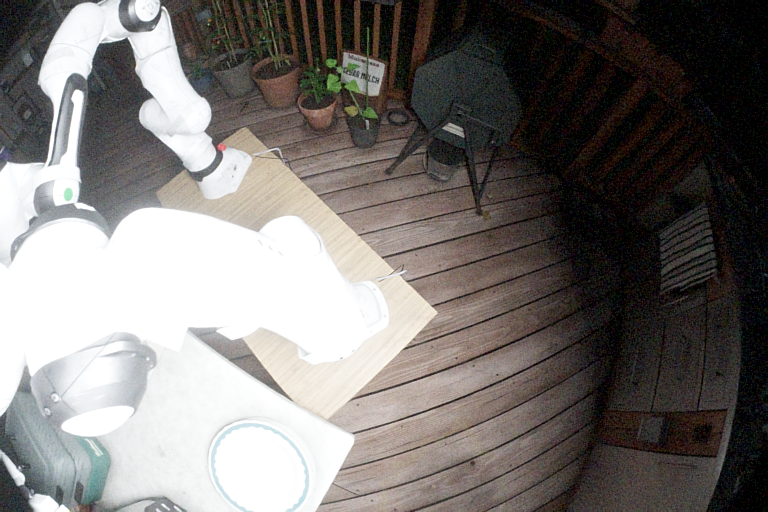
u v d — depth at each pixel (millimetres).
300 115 1885
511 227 1615
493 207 1660
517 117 1026
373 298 719
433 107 1191
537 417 1213
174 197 879
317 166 1709
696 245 842
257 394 563
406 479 1094
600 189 1696
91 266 154
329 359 386
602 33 853
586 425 1191
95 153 1759
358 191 1648
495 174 1761
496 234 1591
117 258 155
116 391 133
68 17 170
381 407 1223
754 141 2768
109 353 134
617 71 987
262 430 490
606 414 1101
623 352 1209
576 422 1195
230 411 542
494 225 1612
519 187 1735
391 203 1629
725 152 796
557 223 1651
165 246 172
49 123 1767
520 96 977
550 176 1799
